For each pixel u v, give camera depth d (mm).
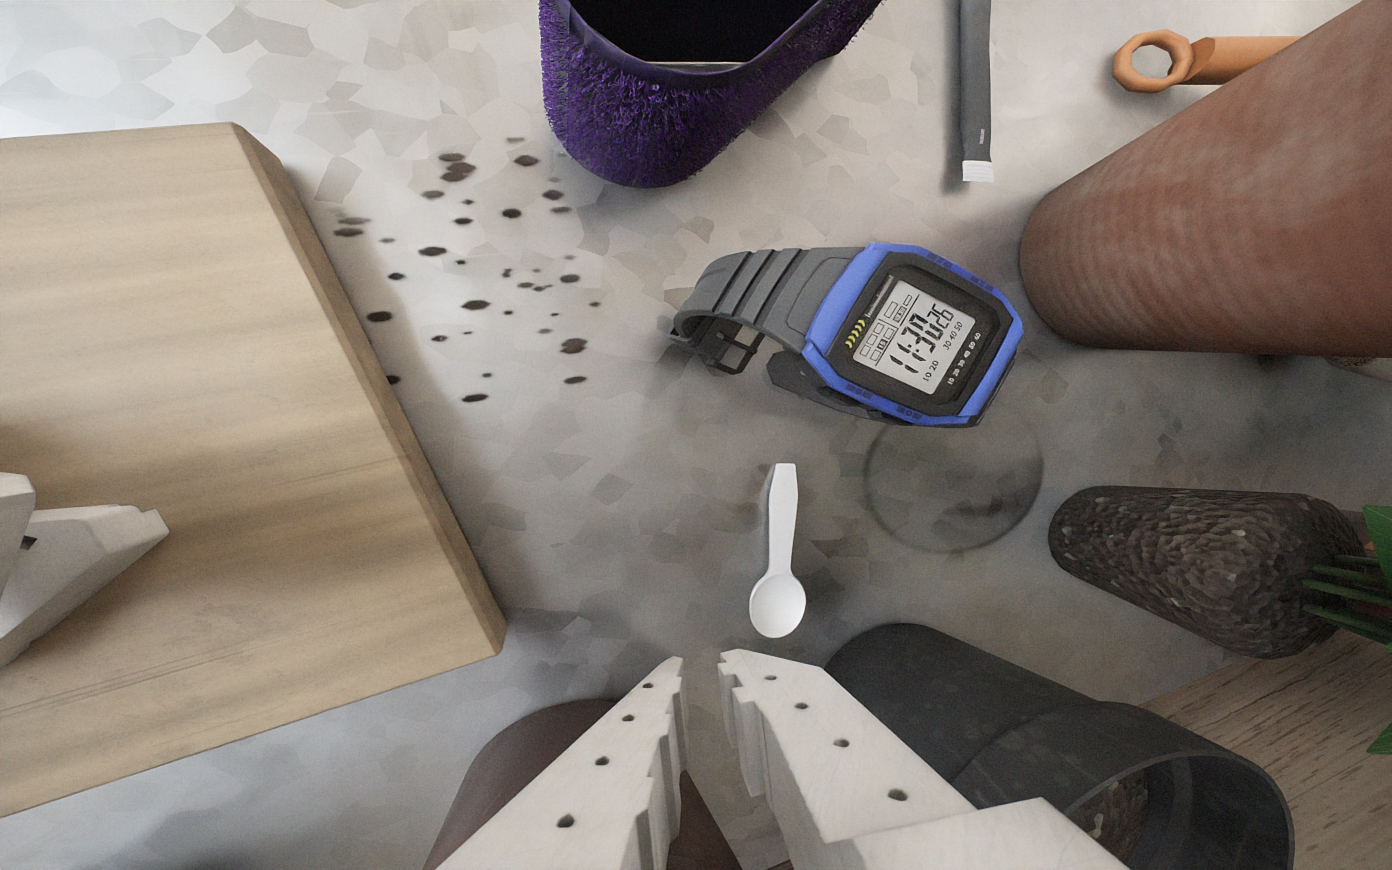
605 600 145
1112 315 153
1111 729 102
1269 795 106
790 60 110
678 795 68
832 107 151
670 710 73
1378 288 98
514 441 135
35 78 104
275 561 108
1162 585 145
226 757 123
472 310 130
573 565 142
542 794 54
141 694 103
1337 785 173
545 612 141
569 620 143
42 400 95
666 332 144
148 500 101
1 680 97
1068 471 188
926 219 163
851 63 152
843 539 164
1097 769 93
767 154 147
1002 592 184
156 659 103
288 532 108
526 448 136
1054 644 193
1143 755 94
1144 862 124
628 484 144
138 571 101
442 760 137
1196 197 117
